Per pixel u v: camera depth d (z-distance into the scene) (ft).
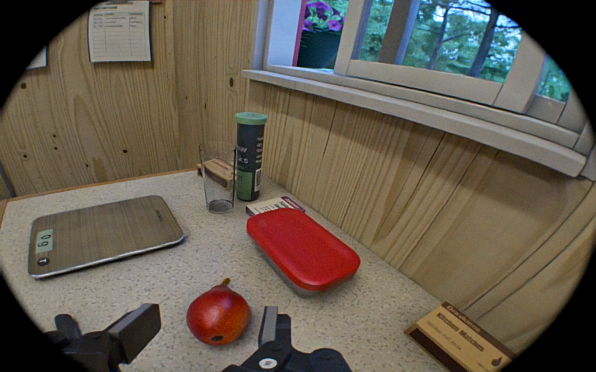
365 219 1.428
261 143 1.526
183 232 1.422
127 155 3.891
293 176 1.874
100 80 3.061
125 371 0.726
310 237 1.212
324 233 1.232
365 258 1.386
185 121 3.714
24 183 3.230
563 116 0.756
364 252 1.430
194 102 3.160
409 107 0.939
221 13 2.014
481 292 0.996
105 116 3.592
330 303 1.103
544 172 0.727
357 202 1.439
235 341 0.899
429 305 1.129
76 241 1.178
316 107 1.476
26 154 3.045
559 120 0.773
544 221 0.759
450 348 0.828
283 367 0.283
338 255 1.121
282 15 1.658
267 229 1.233
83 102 3.107
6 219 1.290
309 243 1.173
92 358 0.236
